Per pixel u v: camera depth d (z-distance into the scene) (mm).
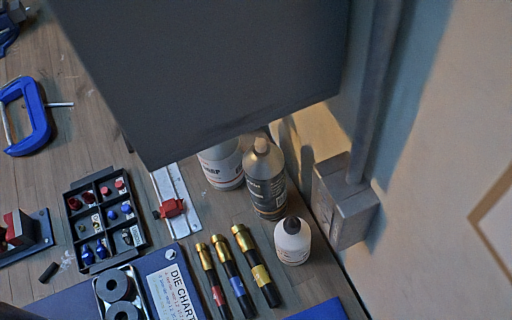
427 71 274
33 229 808
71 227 802
